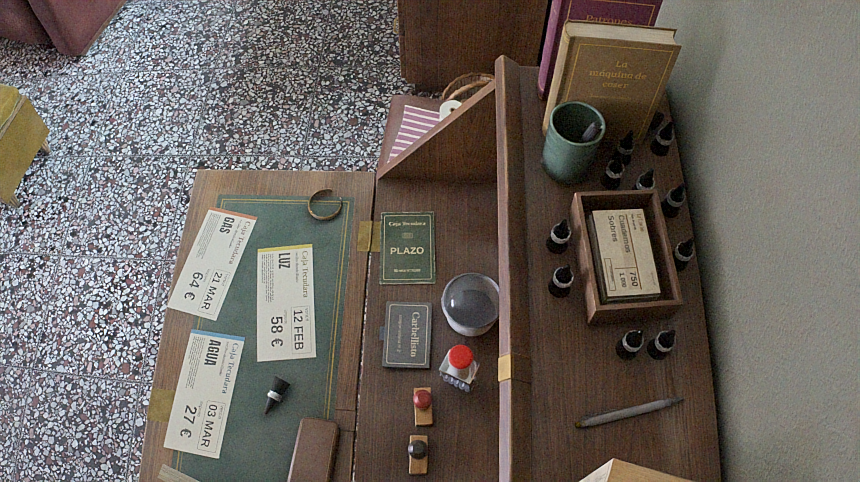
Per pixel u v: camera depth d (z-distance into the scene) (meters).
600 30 0.766
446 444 1.020
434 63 2.174
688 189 0.918
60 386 1.813
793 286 0.603
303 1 2.558
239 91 2.336
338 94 2.323
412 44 2.098
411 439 1.006
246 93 2.331
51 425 1.754
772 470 0.609
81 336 1.892
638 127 0.898
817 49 0.547
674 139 0.936
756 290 0.688
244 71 2.382
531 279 0.832
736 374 0.727
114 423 1.767
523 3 1.922
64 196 2.133
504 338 0.779
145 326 1.912
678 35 0.949
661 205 0.876
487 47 2.098
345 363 1.083
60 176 2.173
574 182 0.892
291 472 0.978
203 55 2.427
